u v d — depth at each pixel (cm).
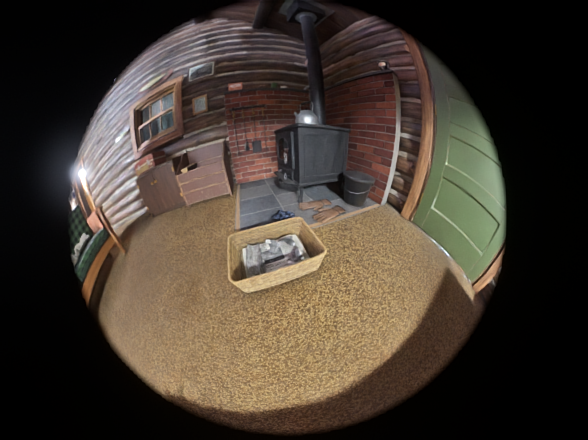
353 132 97.2
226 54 51.1
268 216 90.0
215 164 104.2
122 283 25.3
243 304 40.2
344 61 55.9
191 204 120.9
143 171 72.0
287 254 55.7
